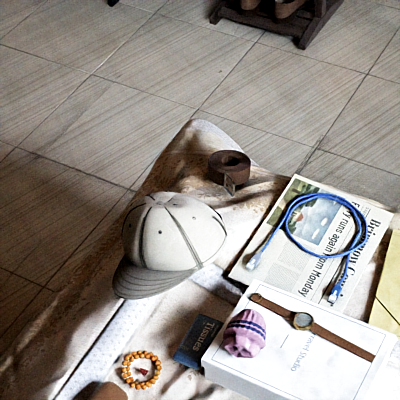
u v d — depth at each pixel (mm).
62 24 3057
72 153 2576
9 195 2460
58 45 2968
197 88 2773
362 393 1333
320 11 2918
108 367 1422
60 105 2738
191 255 1501
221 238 1545
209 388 1418
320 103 2697
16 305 2180
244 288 1558
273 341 1408
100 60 2898
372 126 2610
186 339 1467
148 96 2753
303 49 2893
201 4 3114
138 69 2855
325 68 2821
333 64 2837
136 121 2668
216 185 1738
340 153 2531
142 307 1496
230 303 1537
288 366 1373
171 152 1857
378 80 2766
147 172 2505
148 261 1502
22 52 2947
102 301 1524
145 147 2582
